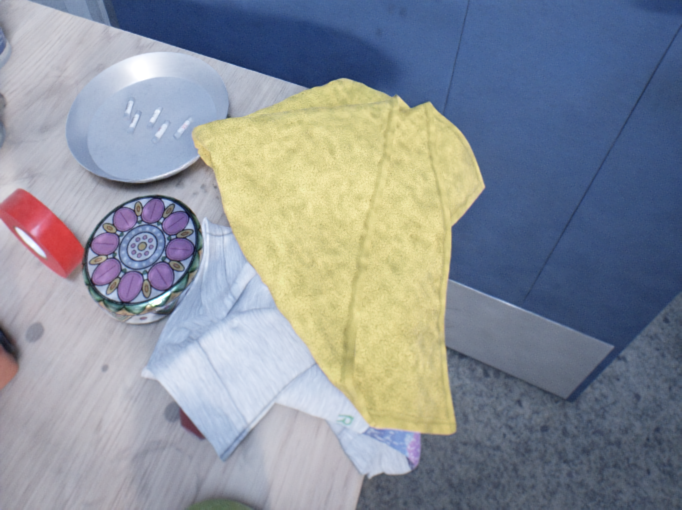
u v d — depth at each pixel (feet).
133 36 2.155
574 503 3.350
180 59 1.921
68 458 1.192
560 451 3.536
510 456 3.520
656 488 3.397
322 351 1.227
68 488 1.155
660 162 2.184
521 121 2.352
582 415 3.674
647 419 3.654
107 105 1.850
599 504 3.345
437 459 3.513
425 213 1.530
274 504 1.132
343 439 1.200
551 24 2.006
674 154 2.134
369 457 1.176
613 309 2.890
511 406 3.716
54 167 1.725
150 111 1.829
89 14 3.037
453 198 1.637
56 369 1.316
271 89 1.948
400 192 1.563
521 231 2.806
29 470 1.177
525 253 2.905
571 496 3.374
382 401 1.220
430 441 3.582
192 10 2.802
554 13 1.974
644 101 2.044
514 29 2.084
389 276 1.401
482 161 2.605
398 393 1.240
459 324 3.666
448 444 3.569
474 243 3.038
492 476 3.448
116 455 1.194
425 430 1.248
